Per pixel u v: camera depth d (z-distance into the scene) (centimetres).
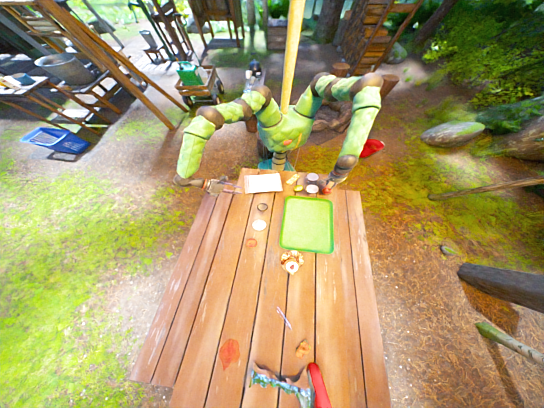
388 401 67.8
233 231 75.4
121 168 183.3
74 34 109.2
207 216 110.7
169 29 267.0
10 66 316.1
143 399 94.7
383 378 71.2
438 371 99.5
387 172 177.4
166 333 79.5
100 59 125.6
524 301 96.0
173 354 75.6
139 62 319.7
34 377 99.5
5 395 95.8
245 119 58.3
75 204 160.3
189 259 96.8
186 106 243.3
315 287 64.5
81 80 192.0
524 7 333.4
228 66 308.5
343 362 52.9
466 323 111.2
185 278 91.7
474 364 101.0
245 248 71.4
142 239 142.1
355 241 101.4
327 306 60.5
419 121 221.3
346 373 51.6
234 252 70.6
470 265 124.2
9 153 196.5
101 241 141.6
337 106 225.0
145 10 249.2
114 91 241.8
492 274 108.9
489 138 190.6
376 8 226.7
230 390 49.9
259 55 332.5
